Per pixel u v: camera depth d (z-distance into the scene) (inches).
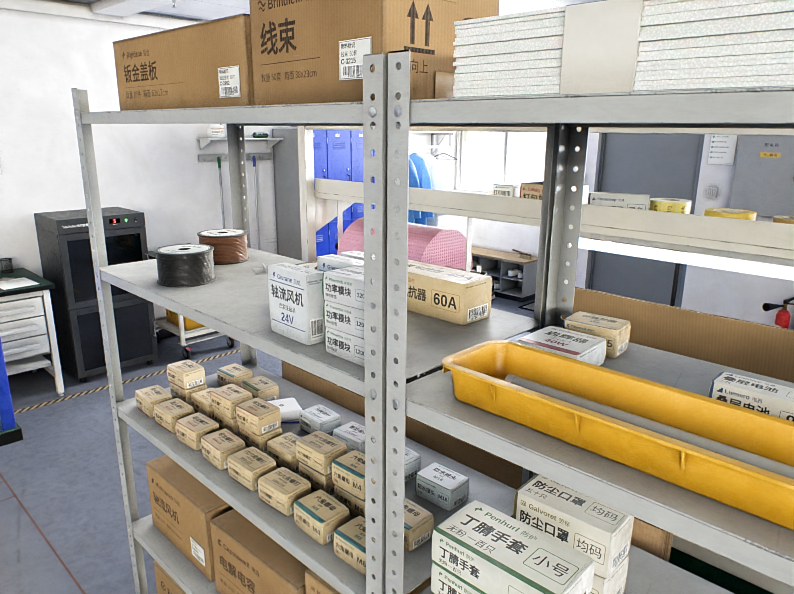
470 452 63.48
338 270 42.61
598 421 28.76
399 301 35.05
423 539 49.29
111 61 183.77
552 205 47.83
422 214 266.09
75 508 117.25
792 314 202.42
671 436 30.13
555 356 36.64
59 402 162.42
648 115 23.55
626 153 233.94
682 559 61.80
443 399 36.18
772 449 28.80
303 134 84.84
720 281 216.35
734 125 38.31
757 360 54.29
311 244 89.37
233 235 71.20
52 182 178.70
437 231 77.82
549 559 36.40
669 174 224.23
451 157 290.40
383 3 35.59
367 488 40.54
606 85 26.71
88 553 104.88
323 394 80.10
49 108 174.41
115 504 118.67
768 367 53.86
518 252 266.04
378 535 40.66
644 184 231.33
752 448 29.40
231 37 48.33
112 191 191.36
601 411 32.65
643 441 27.91
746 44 23.01
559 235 48.58
